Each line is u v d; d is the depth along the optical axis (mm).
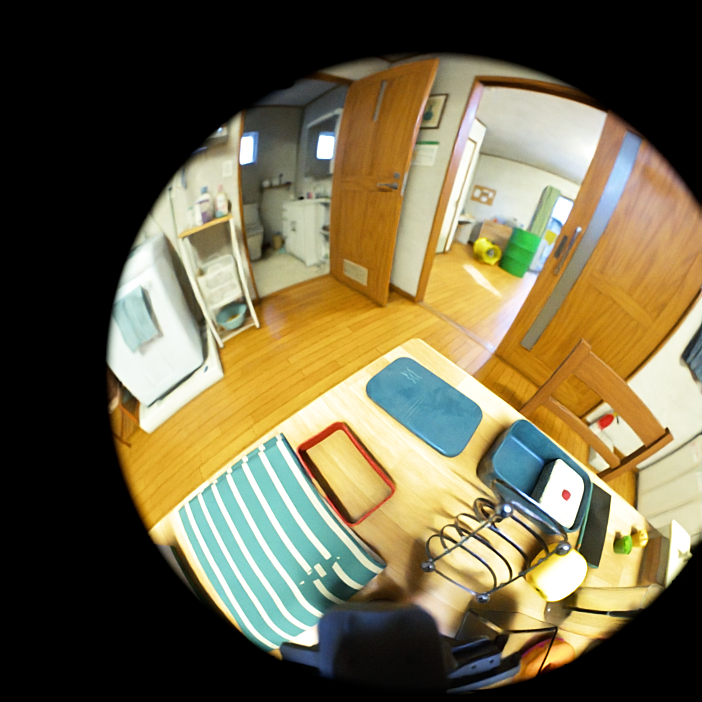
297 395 984
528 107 735
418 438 274
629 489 969
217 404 781
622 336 880
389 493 217
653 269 571
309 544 149
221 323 1029
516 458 279
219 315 1022
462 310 1947
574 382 1250
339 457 230
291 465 200
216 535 107
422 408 292
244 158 1039
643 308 712
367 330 1446
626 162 340
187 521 94
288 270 1866
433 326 1653
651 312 684
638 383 887
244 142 836
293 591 104
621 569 147
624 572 141
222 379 882
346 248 1547
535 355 1368
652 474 856
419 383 321
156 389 512
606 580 139
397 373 324
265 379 983
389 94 494
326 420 257
